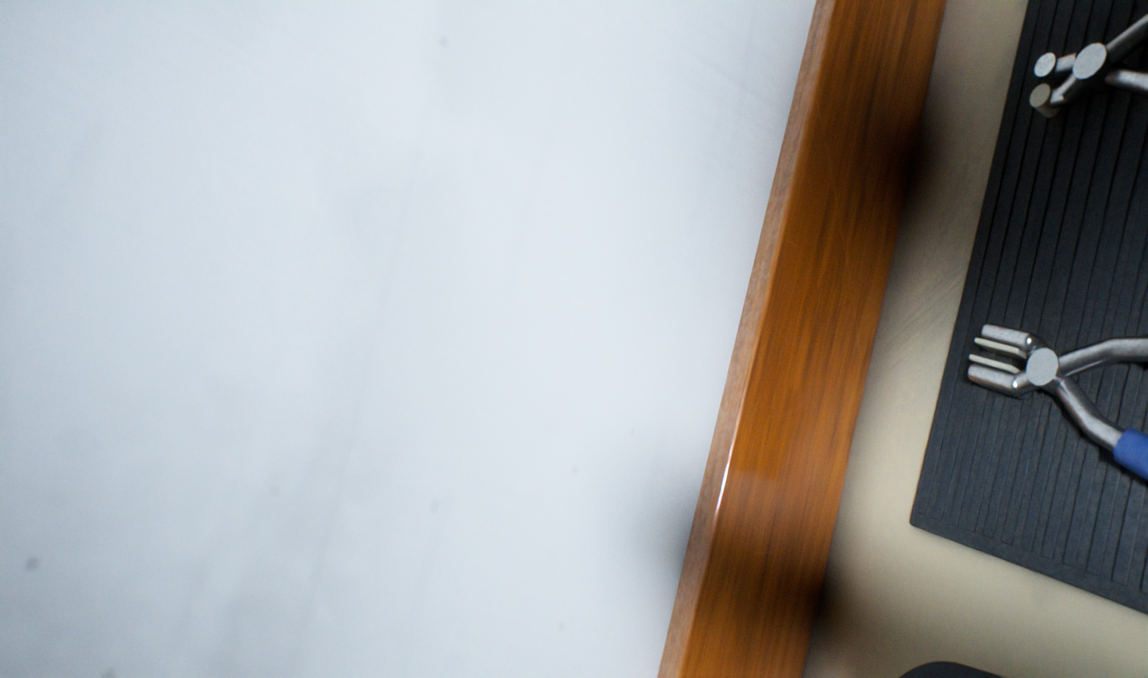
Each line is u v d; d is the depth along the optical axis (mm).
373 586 290
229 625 269
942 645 297
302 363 279
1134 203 275
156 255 258
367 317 288
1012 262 311
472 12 305
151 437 258
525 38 314
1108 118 292
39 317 244
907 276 365
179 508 262
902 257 372
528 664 317
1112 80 286
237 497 270
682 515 349
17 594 243
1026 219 312
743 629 340
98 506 252
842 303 362
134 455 256
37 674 246
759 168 366
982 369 297
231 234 268
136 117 255
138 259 256
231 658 269
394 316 293
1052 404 280
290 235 277
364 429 288
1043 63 311
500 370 311
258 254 272
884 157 373
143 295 257
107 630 253
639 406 339
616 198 333
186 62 262
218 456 267
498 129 310
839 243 361
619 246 334
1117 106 290
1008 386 285
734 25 358
